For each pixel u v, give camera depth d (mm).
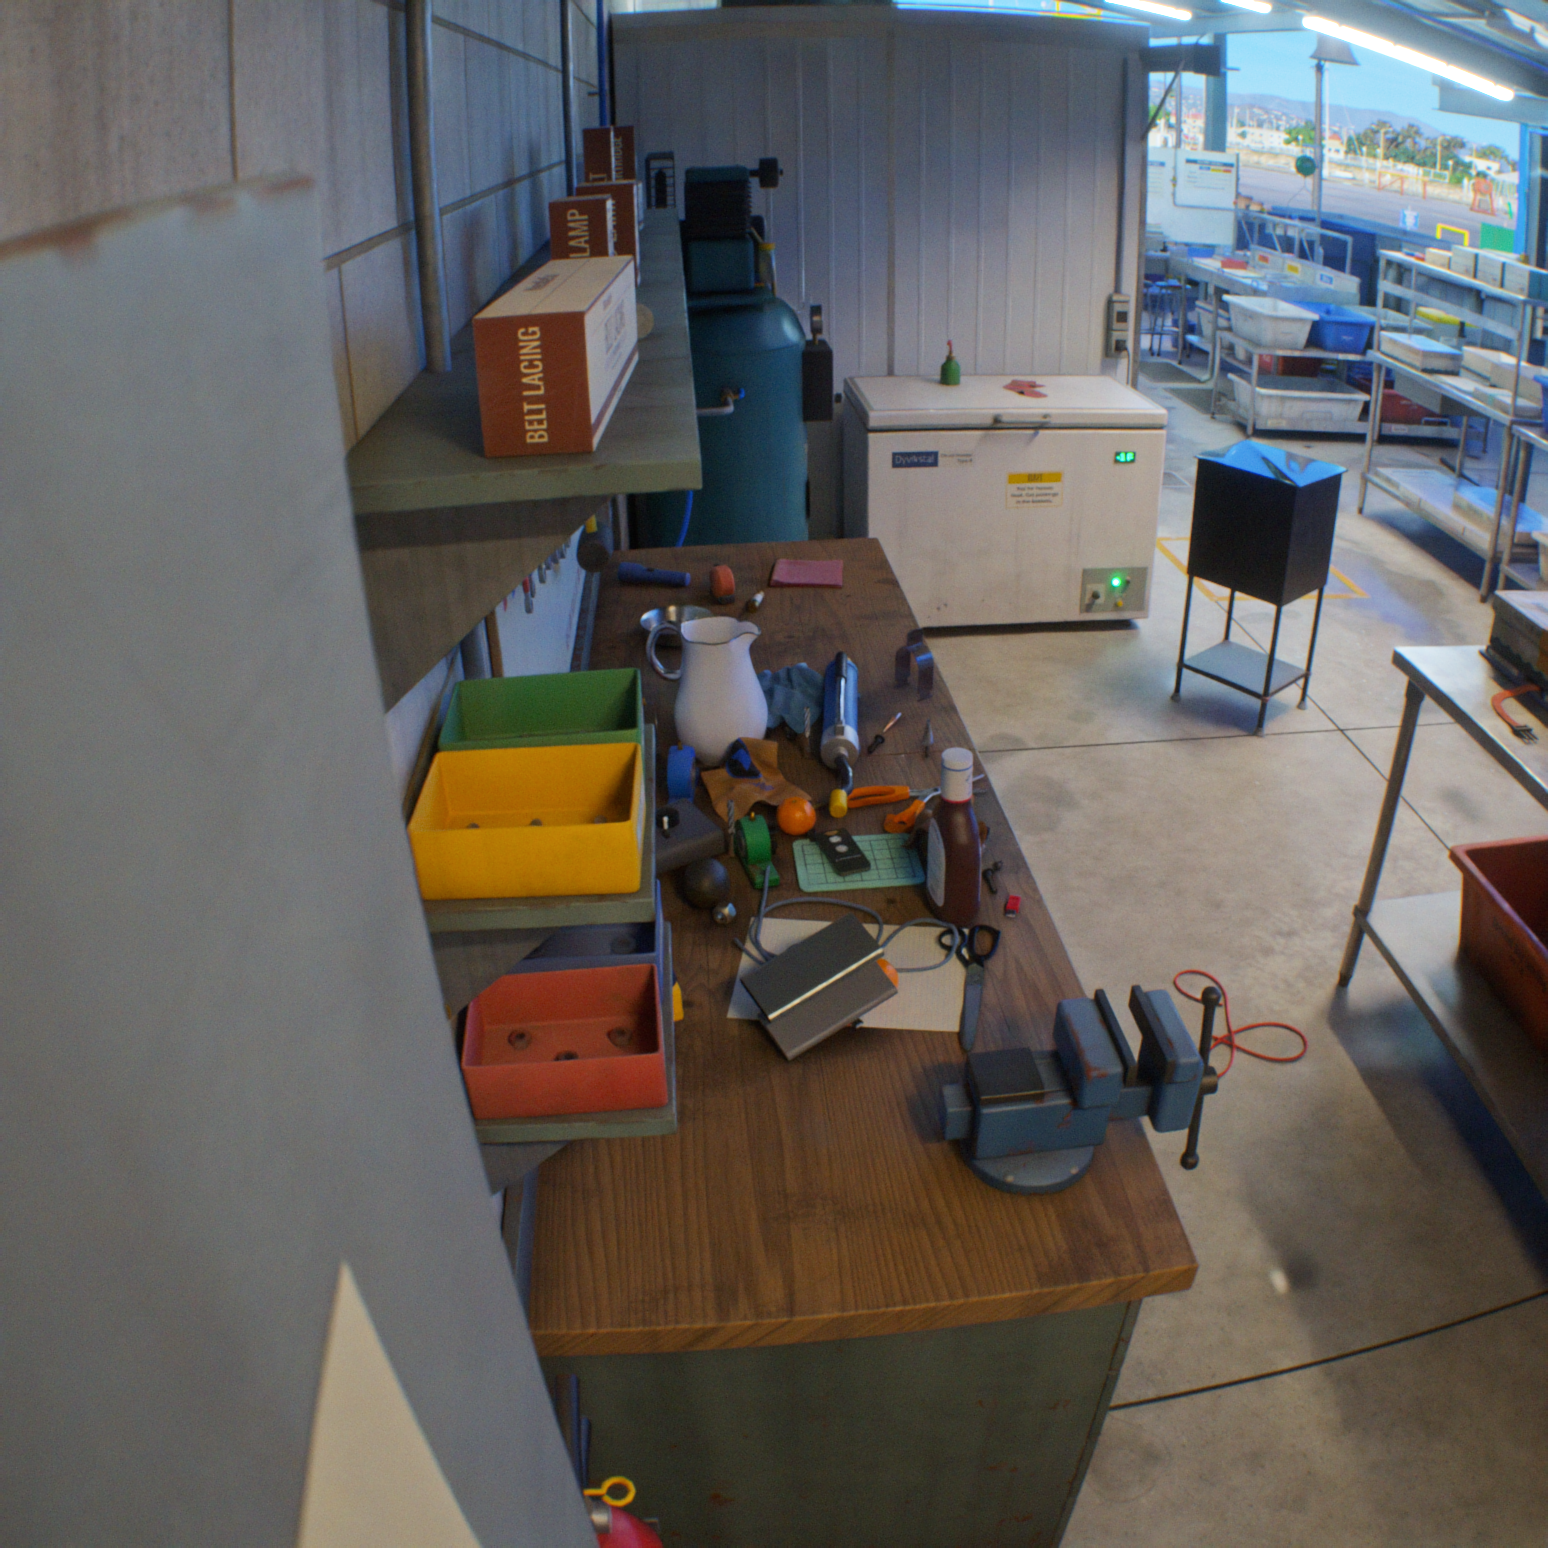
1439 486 5717
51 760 102
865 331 4814
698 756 2070
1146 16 9776
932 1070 1446
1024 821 3575
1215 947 3036
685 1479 1319
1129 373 4988
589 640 2490
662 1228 1241
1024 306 4815
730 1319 1139
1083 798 3680
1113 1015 1274
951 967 1613
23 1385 79
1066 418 4315
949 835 1628
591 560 1963
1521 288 4419
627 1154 1334
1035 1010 1534
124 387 118
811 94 4330
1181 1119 1279
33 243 95
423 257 964
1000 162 4518
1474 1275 2063
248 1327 133
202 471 143
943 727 2193
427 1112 246
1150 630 4766
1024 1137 1268
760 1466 1316
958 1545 1486
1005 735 4029
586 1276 1183
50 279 98
